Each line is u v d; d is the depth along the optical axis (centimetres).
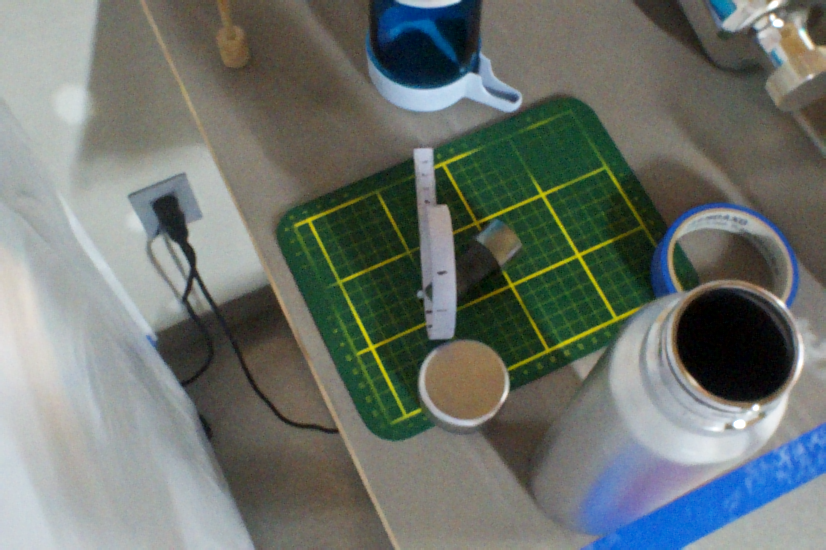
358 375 64.0
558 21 74.8
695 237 68.2
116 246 121.8
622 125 71.5
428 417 62.6
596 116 71.4
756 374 43.1
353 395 63.5
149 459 83.1
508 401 63.8
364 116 71.5
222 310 153.9
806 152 70.8
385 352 64.6
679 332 45.8
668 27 74.7
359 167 70.0
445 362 61.7
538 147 70.4
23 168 82.7
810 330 65.8
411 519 61.0
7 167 74.7
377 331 65.1
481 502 61.4
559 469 52.3
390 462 62.2
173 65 73.3
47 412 53.4
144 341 121.5
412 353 64.6
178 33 74.1
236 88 72.3
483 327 65.3
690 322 44.4
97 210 113.0
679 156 70.6
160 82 98.2
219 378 157.6
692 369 48.7
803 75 65.5
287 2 75.2
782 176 70.1
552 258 67.2
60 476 49.5
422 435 62.9
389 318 65.5
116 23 88.1
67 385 62.2
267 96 72.1
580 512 54.4
